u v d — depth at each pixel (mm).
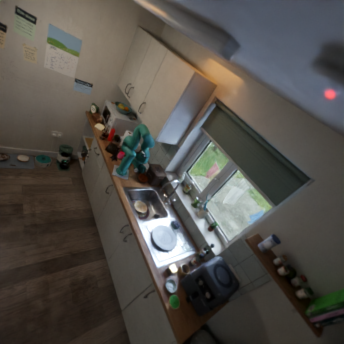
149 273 1409
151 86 1922
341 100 507
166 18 932
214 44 711
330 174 1103
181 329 1213
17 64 1923
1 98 2063
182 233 1856
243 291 1471
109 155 2139
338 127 901
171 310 1265
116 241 1866
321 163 1135
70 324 1628
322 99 623
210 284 1238
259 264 1387
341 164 1070
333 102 572
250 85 1474
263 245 1240
